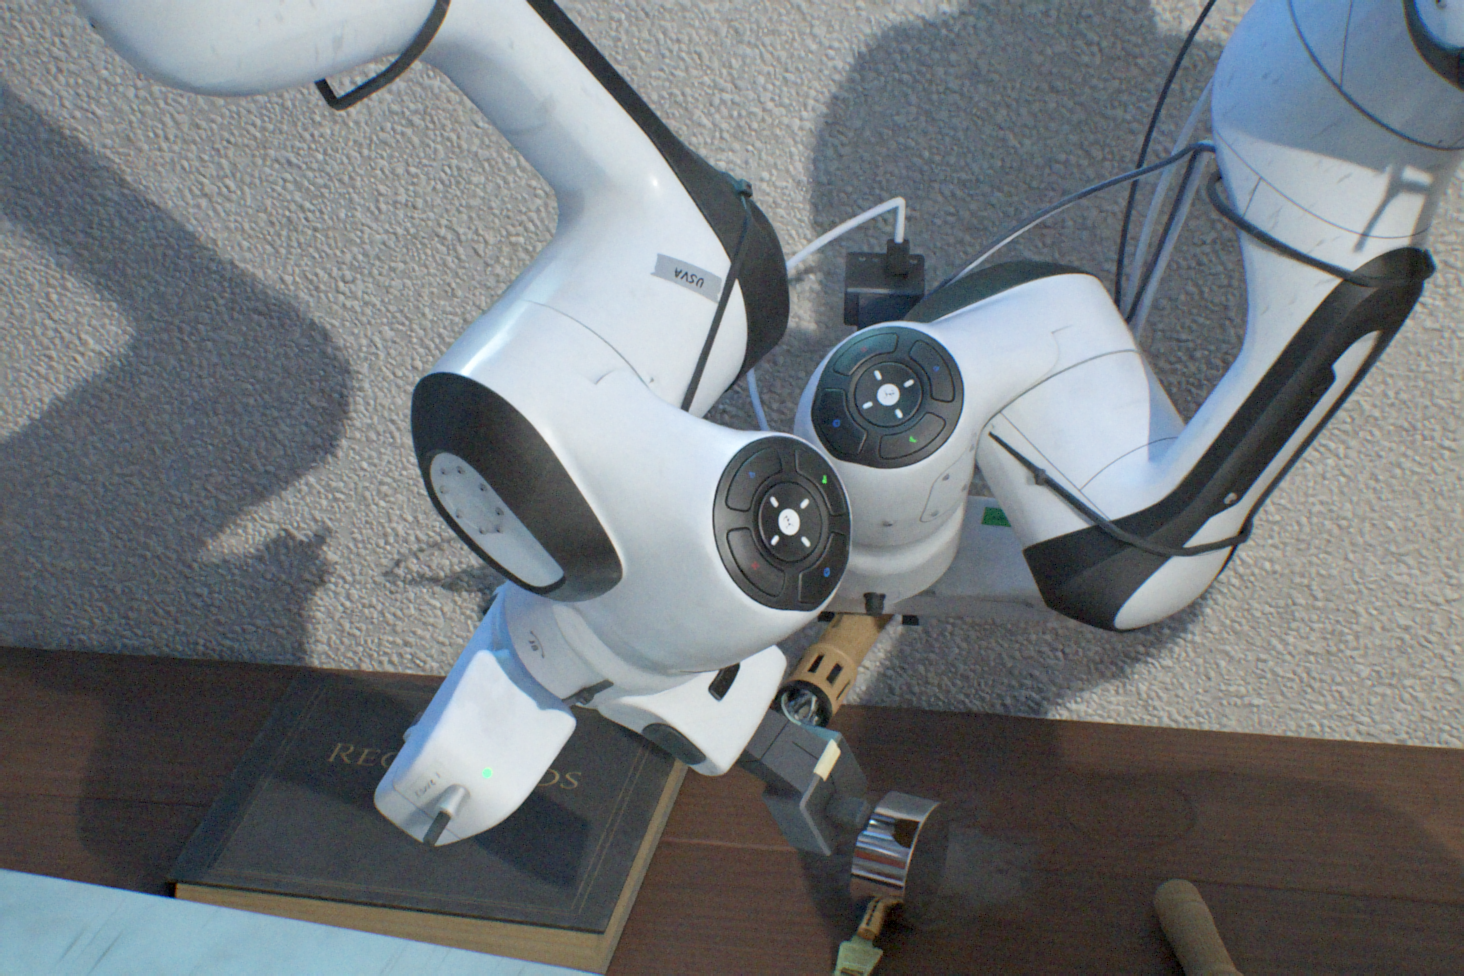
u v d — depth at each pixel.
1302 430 1.362
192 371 1.948
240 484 1.982
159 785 1.889
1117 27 1.753
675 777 1.882
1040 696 1.969
